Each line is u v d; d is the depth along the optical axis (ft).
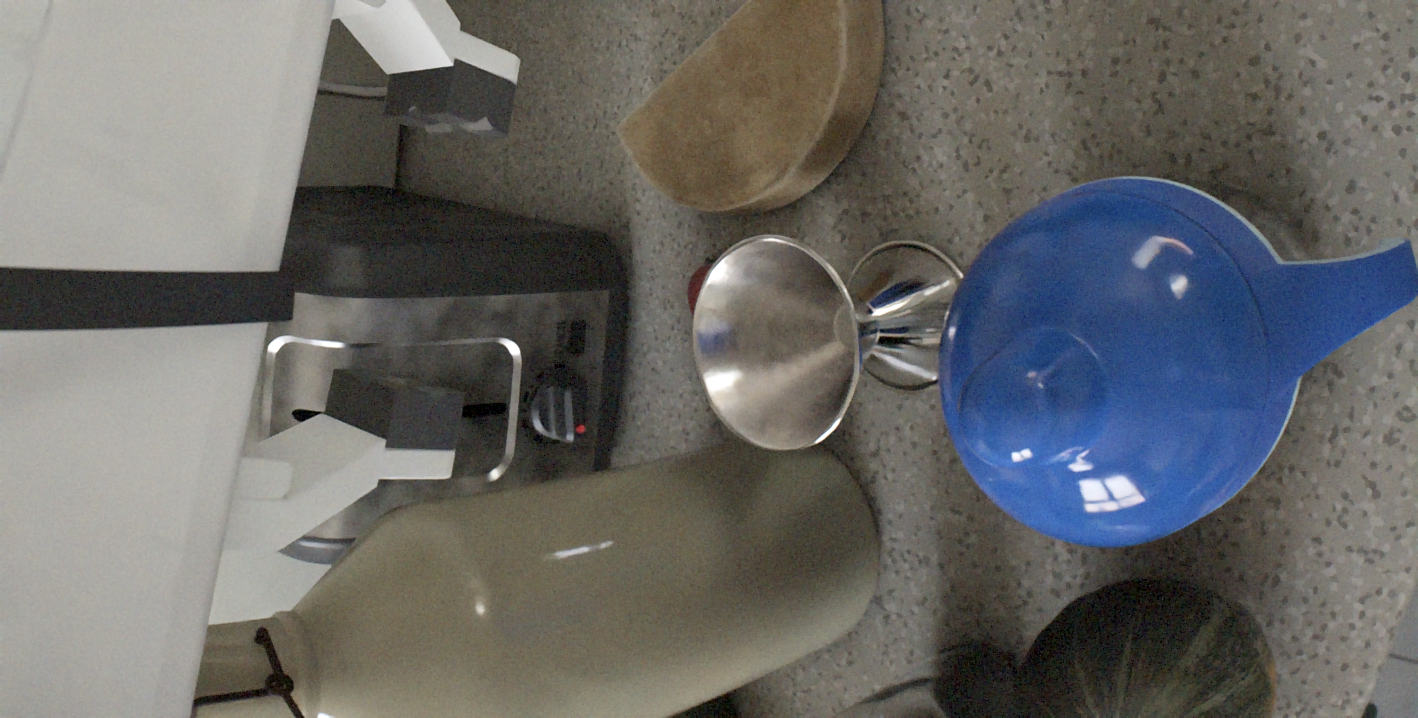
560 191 1.496
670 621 0.667
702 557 0.721
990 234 0.773
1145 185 0.452
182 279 0.313
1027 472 0.405
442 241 1.172
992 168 0.784
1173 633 0.396
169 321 0.306
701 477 0.826
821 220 0.984
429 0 0.462
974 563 0.693
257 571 1.893
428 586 0.652
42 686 0.257
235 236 0.342
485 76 0.483
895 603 0.762
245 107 0.354
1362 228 0.431
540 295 1.170
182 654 0.294
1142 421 0.351
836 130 0.911
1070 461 0.379
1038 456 0.356
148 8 0.336
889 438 0.832
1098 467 0.365
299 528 0.363
